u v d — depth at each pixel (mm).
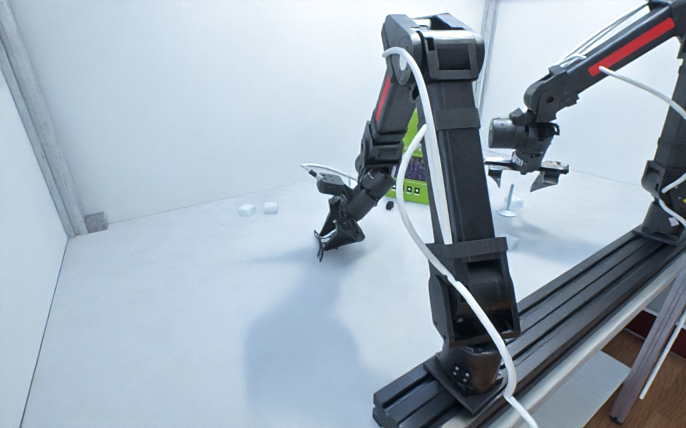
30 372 430
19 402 385
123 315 536
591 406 1037
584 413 1017
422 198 924
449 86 355
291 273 636
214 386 416
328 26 980
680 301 978
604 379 1123
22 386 401
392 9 1076
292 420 376
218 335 494
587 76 582
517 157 705
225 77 876
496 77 1349
